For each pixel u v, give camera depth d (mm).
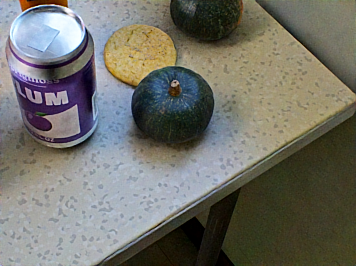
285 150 550
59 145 508
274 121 557
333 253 817
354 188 704
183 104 502
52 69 430
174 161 526
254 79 584
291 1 637
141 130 542
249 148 539
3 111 543
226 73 586
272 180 862
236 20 584
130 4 629
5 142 525
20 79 443
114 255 478
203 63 591
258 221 968
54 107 462
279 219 902
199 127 512
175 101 504
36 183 504
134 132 540
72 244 476
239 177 527
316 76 591
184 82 513
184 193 509
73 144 513
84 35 439
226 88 575
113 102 557
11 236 477
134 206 499
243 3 641
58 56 425
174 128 502
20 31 440
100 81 570
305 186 794
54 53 430
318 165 744
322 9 603
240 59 597
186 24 579
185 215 511
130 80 565
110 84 568
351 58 602
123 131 540
